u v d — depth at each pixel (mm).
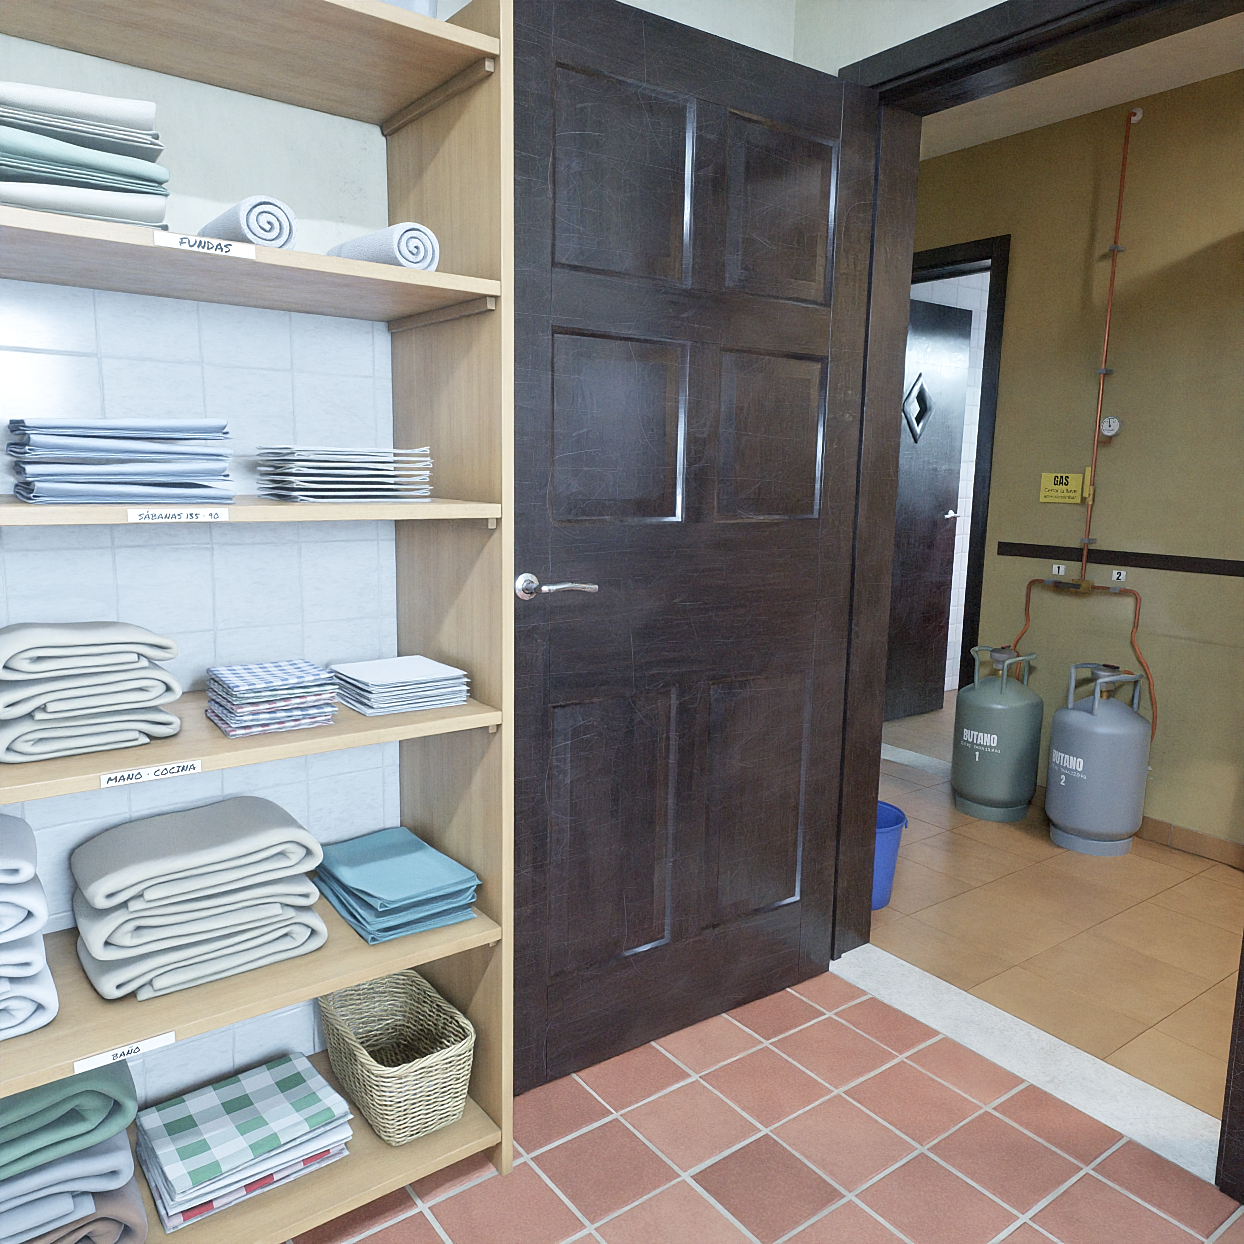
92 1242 1436
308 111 1706
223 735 1446
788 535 2177
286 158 1695
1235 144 3048
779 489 2145
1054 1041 2205
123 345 1586
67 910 1653
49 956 1560
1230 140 3058
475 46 1435
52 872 1631
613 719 1974
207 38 1430
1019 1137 1887
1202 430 3180
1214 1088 2055
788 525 2172
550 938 1971
